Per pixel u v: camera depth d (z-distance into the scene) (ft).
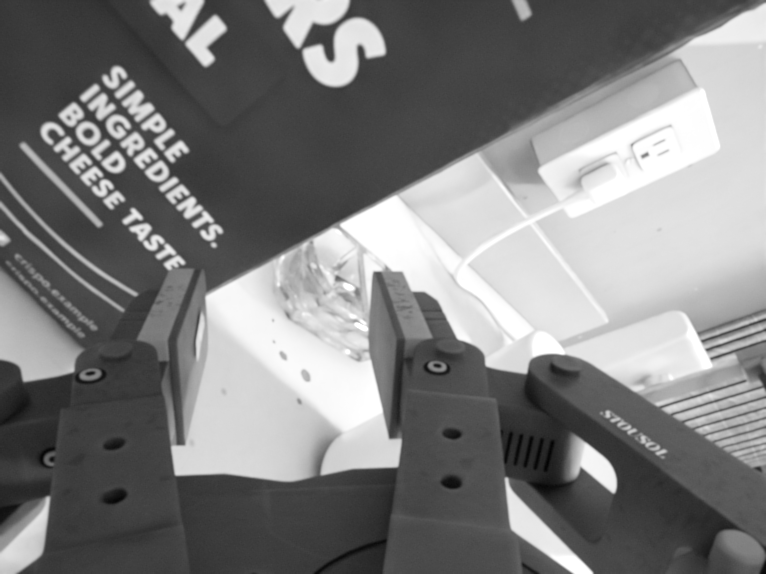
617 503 0.292
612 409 0.307
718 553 0.230
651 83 1.461
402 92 0.428
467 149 0.445
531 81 0.412
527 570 0.216
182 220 0.515
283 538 0.223
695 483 0.260
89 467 0.222
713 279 2.289
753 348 1.582
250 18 0.415
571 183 1.590
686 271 2.222
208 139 0.468
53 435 0.305
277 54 0.425
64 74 0.456
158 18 0.423
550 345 0.848
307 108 0.444
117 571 0.172
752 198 1.914
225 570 0.209
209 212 0.506
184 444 0.380
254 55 0.428
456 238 1.785
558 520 0.332
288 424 0.874
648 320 1.679
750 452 2.588
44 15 0.434
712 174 1.800
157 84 0.449
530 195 1.786
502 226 1.763
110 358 0.315
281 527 0.228
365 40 0.412
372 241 1.366
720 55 1.451
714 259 2.177
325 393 0.981
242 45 0.425
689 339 1.623
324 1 0.402
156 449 0.233
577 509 0.334
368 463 0.807
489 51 0.405
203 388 0.763
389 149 0.453
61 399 0.315
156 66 0.442
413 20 0.401
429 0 0.393
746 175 1.820
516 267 1.941
